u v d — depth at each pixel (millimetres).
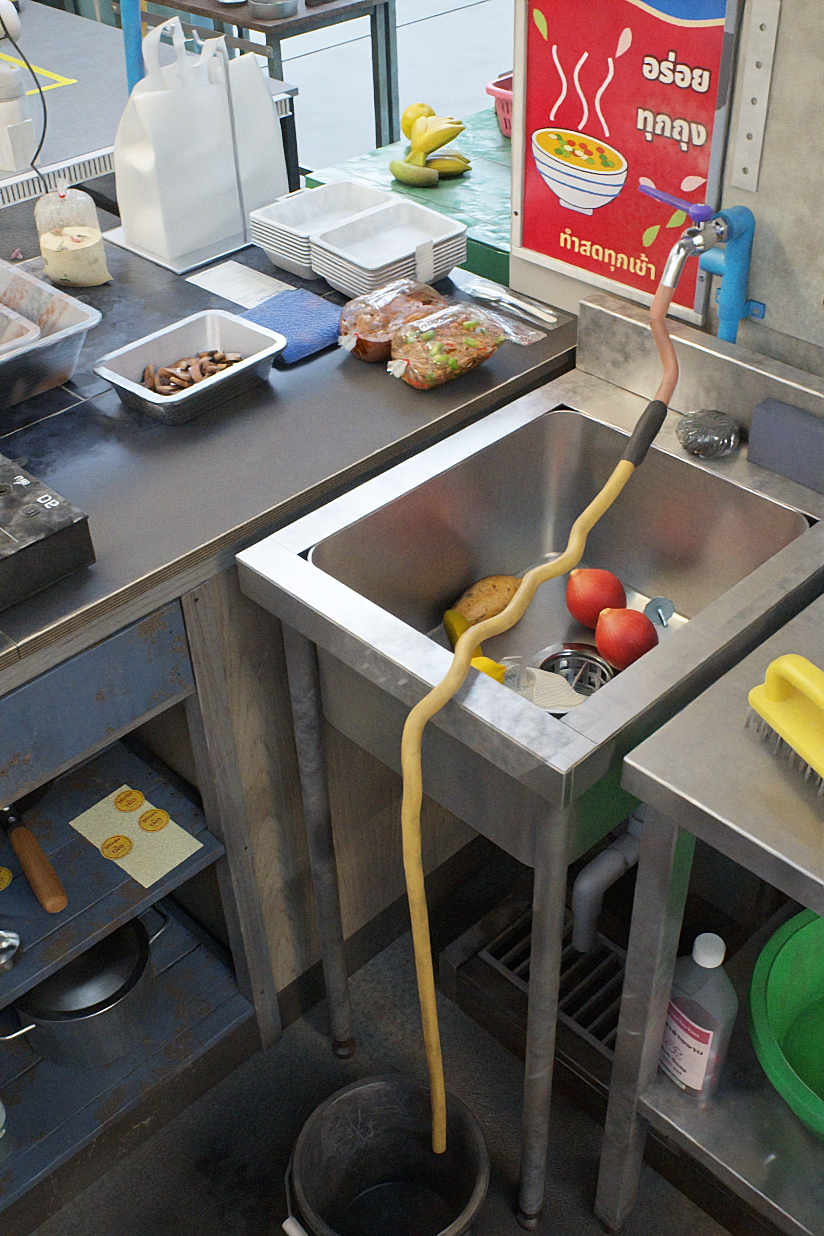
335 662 1411
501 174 2221
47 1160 1698
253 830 1689
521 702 1186
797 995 1548
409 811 1213
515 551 1667
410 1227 1733
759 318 1511
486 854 2192
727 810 1098
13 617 1278
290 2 3455
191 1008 1874
